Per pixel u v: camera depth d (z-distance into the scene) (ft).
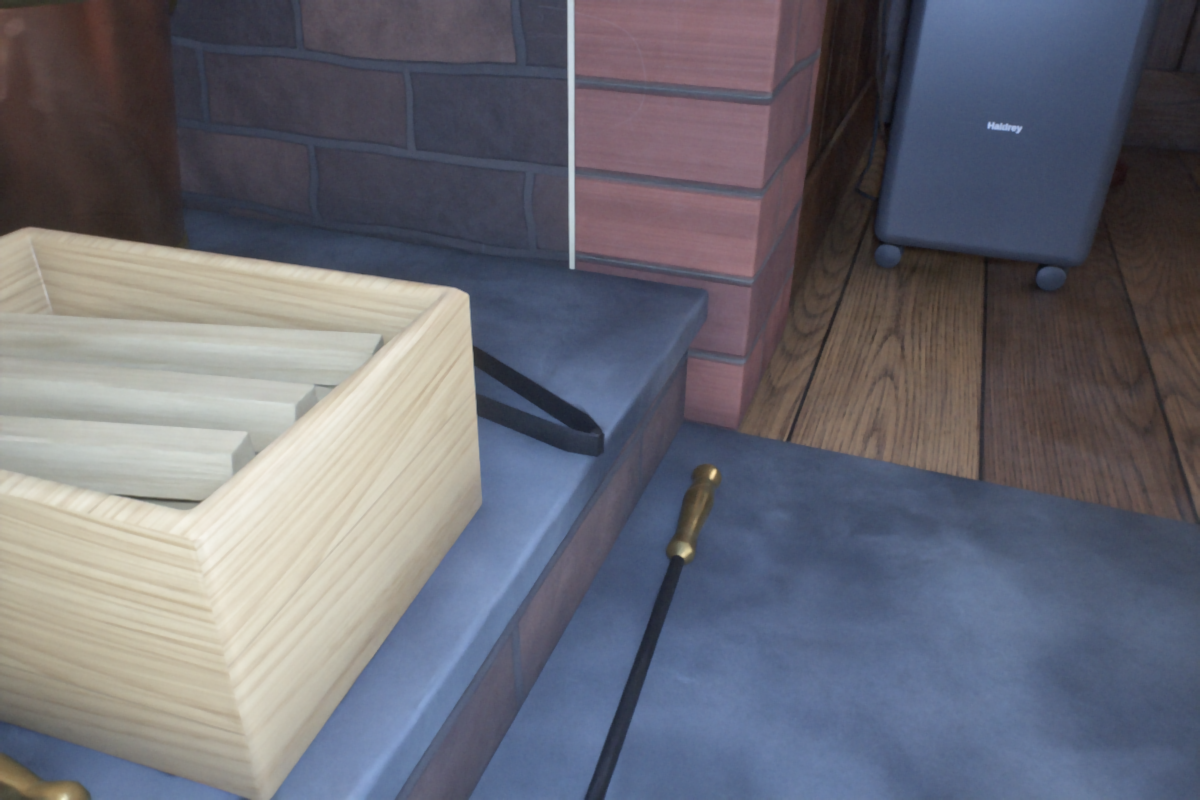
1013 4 2.974
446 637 1.380
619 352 2.200
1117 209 4.659
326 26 2.588
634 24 2.283
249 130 2.848
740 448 2.652
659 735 1.770
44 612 1.067
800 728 1.790
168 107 2.270
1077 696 1.871
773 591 2.129
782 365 3.135
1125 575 2.197
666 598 2.014
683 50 2.271
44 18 1.870
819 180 3.642
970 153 3.229
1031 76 3.052
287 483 1.056
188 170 3.008
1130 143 5.750
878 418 2.841
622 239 2.571
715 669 1.918
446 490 1.497
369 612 1.305
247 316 1.576
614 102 2.394
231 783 1.127
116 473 1.180
